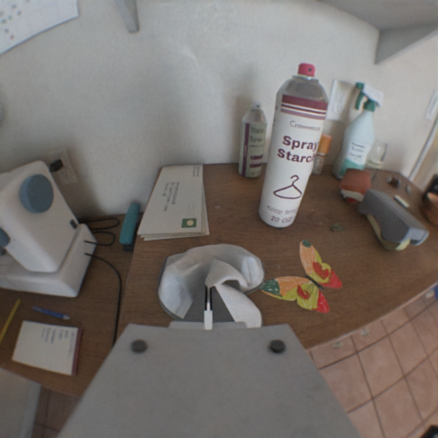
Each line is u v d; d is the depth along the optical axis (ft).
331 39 0.804
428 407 1.126
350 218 1.005
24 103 0.812
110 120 1.144
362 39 0.752
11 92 0.703
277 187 0.789
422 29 0.383
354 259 0.771
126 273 1.267
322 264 0.761
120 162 1.410
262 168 1.469
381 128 1.331
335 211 1.055
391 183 1.404
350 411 1.624
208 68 0.995
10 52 0.504
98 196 1.611
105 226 1.648
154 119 1.210
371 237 0.877
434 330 2.175
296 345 0.184
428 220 0.976
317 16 0.688
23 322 0.802
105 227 1.611
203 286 0.492
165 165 1.501
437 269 0.639
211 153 1.476
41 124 0.988
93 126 1.142
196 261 0.751
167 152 1.420
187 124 1.277
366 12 0.523
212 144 1.420
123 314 0.596
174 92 1.090
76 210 1.682
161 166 1.502
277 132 0.651
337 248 0.830
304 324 0.568
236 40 0.860
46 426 1.197
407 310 2.780
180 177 1.302
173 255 0.792
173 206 1.046
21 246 0.676
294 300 0.645
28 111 0.870
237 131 1.359
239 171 1.364
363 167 1.292
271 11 0.699
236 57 0.950
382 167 1.693
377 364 2.122
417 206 1.142
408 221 0.615
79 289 1.124
